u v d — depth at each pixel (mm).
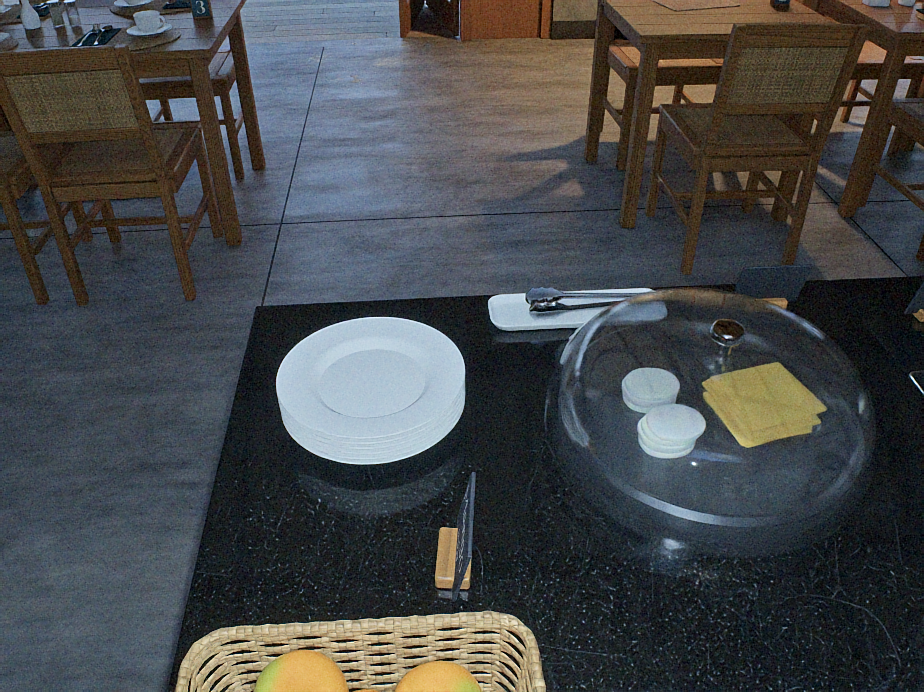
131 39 2479
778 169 2496
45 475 1958
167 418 2128
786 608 669
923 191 3213
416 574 704
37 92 2113
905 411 870
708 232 2929
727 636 649
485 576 702
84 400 2190
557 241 2881
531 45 4866
